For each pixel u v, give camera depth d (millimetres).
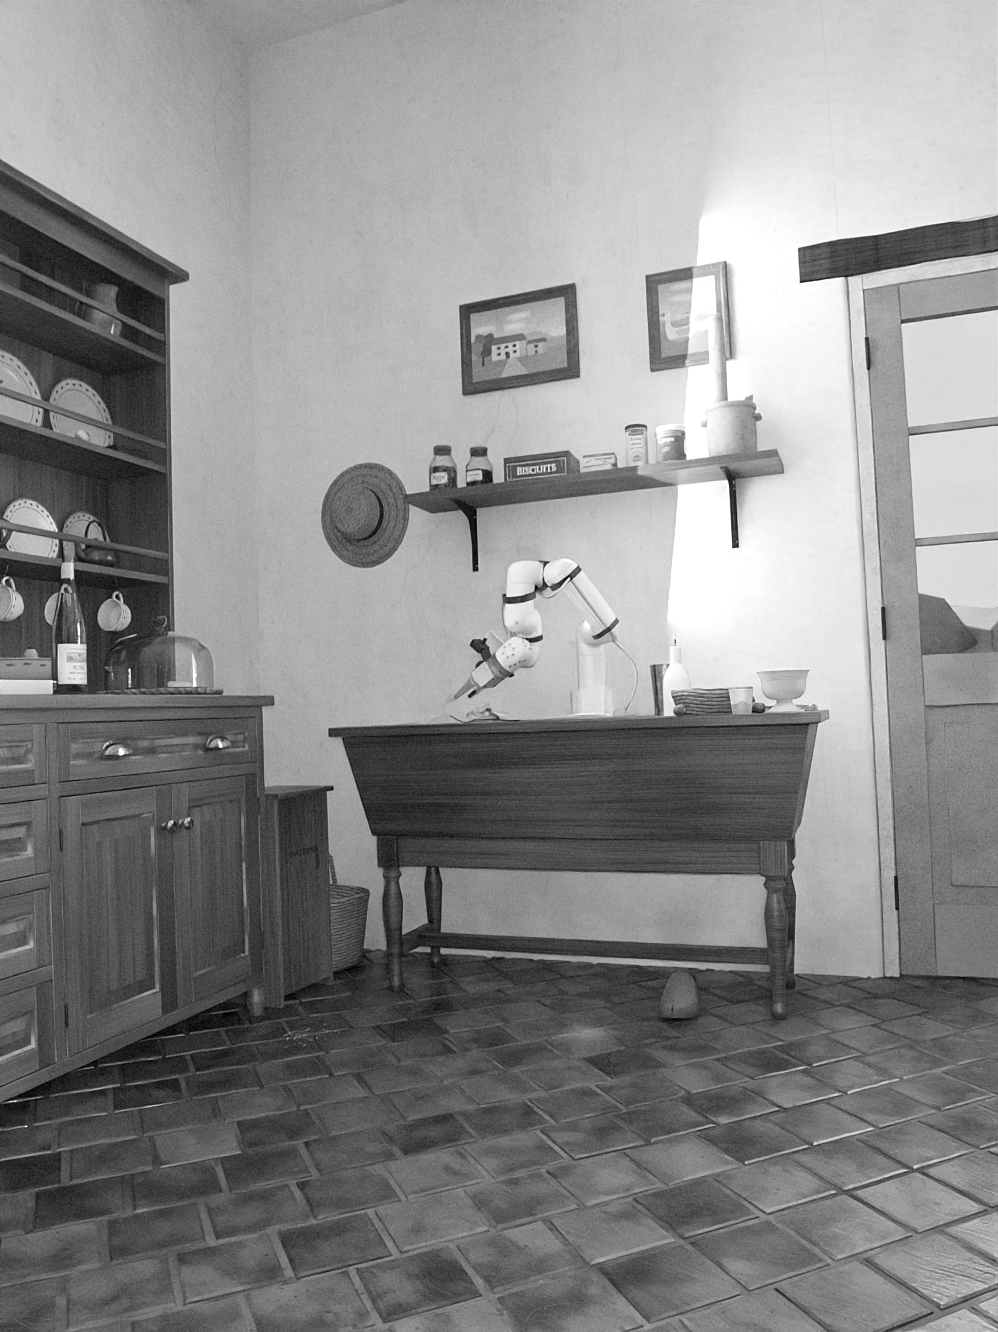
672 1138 1892
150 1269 1474
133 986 2294
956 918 2848
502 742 2782
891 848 2918
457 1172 1774
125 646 2960
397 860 2958
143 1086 2244
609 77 3289
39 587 2732
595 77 3307
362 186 3624
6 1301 1390
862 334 2983
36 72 2797
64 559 2268
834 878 2970
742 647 3087
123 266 2773
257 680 3710
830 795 2981
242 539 3663
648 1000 2782
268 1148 1909
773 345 3075
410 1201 1672
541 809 2776
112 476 2930
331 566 3628
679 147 3197
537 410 3353
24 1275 1459
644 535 3209
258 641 3729
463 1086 2188
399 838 2962
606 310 3274
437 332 3497
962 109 2887
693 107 3183
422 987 3010
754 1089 2103
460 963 3285
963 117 2886
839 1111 1979
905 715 2914
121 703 2266
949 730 2874
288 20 3635
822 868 2984
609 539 3251
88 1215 1644
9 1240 1562
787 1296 1352
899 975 2918
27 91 2763
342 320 3639
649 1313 1327
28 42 2770
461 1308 1355
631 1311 1341
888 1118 1921
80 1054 2122
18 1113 2096
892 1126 1895
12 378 2658
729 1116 1969
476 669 2814
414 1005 2824
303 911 2953
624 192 3261
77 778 2163
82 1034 2132
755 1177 1706
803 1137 1859
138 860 2330
